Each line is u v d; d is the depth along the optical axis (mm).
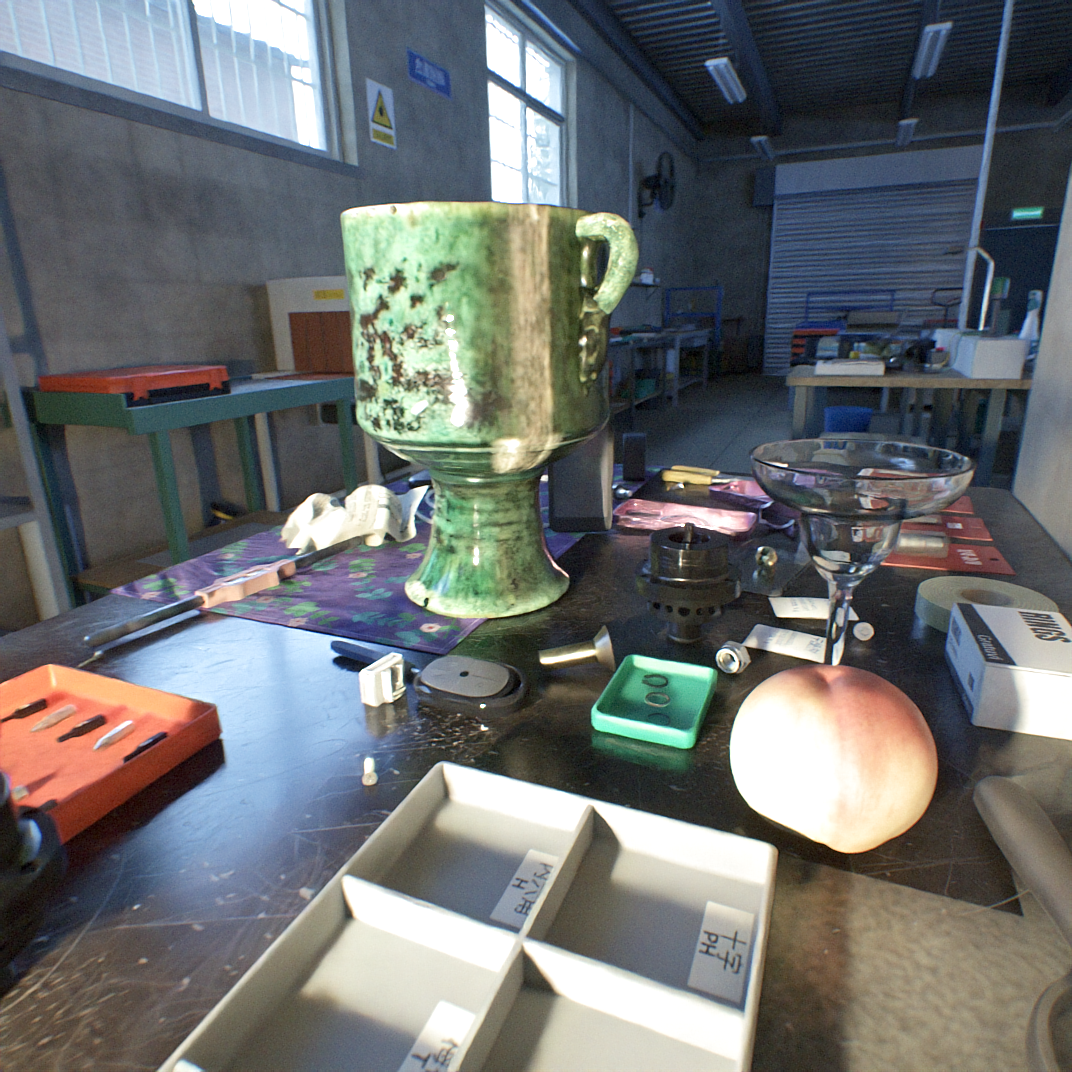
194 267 2877
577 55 6321
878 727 283
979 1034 232
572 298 482
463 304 456
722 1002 242
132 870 310
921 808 289
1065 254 785
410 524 780
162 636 541
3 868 236
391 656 453
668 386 8051
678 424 6669
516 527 566
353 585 632
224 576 662
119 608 596
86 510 2557
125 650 519
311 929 261
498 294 457
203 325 2944
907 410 6979
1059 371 763
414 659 495
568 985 242
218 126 3031
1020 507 828
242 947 271
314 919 262
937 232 10197
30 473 1900
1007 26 2872
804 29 7328
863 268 10674
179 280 2818
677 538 510
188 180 2812
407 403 485
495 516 557
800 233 10879
